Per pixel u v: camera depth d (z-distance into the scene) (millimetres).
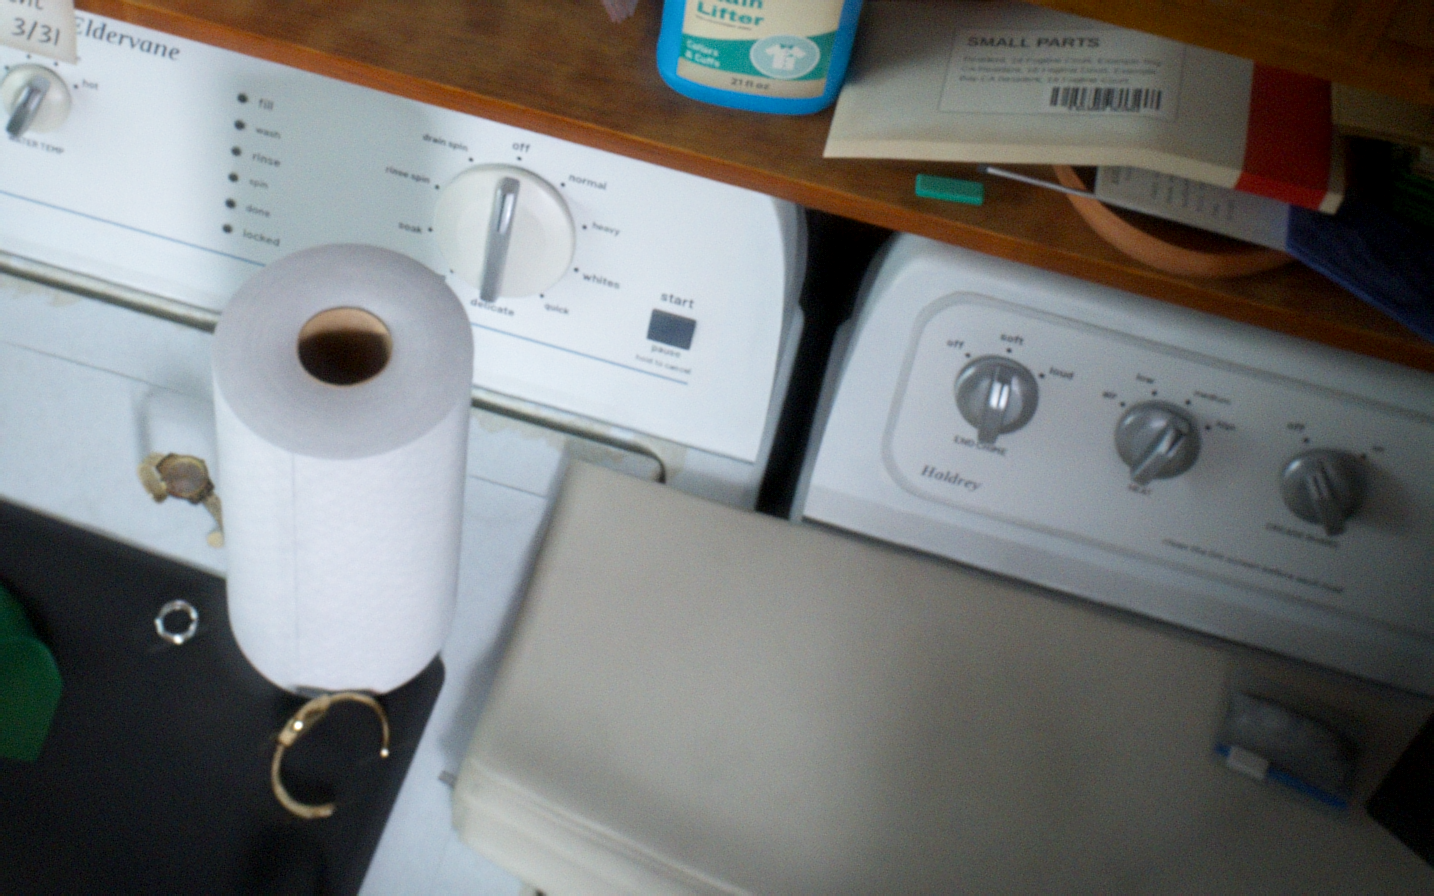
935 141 1143
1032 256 1168
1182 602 1270
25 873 1134
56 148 1338
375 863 1154
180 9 1219
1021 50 1175
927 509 1288
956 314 1239
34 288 1360
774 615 1241
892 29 1208
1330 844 1184
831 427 1282
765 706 1206
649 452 1329
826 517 1292
